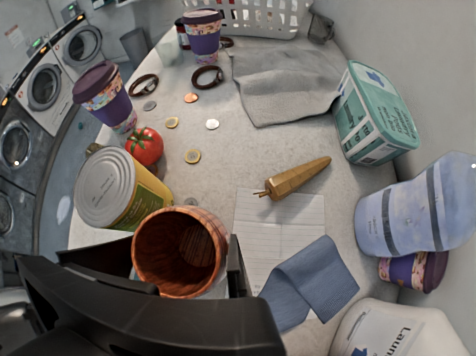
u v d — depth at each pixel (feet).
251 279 0.574
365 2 0.678
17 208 1.814
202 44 0.894
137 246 0.327
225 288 0.559
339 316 0.485
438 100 0.375
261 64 1.037
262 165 0.769
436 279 0.192
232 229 0.655
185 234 0.616
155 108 0.897
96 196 0.357
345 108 0.755
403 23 0.403
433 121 0.451
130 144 0.639
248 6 0.969
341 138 0.810
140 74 1.045
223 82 0.990
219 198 0.704
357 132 0.663
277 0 0.879
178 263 0.529
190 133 0.829
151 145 0.654
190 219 0.581
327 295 0.529
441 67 0.258
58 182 3.519
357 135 0.665
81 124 4.263
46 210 3.098
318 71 1.081
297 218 0.674
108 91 0.553
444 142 0.380
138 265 0.302
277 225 0.662
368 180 0.753
